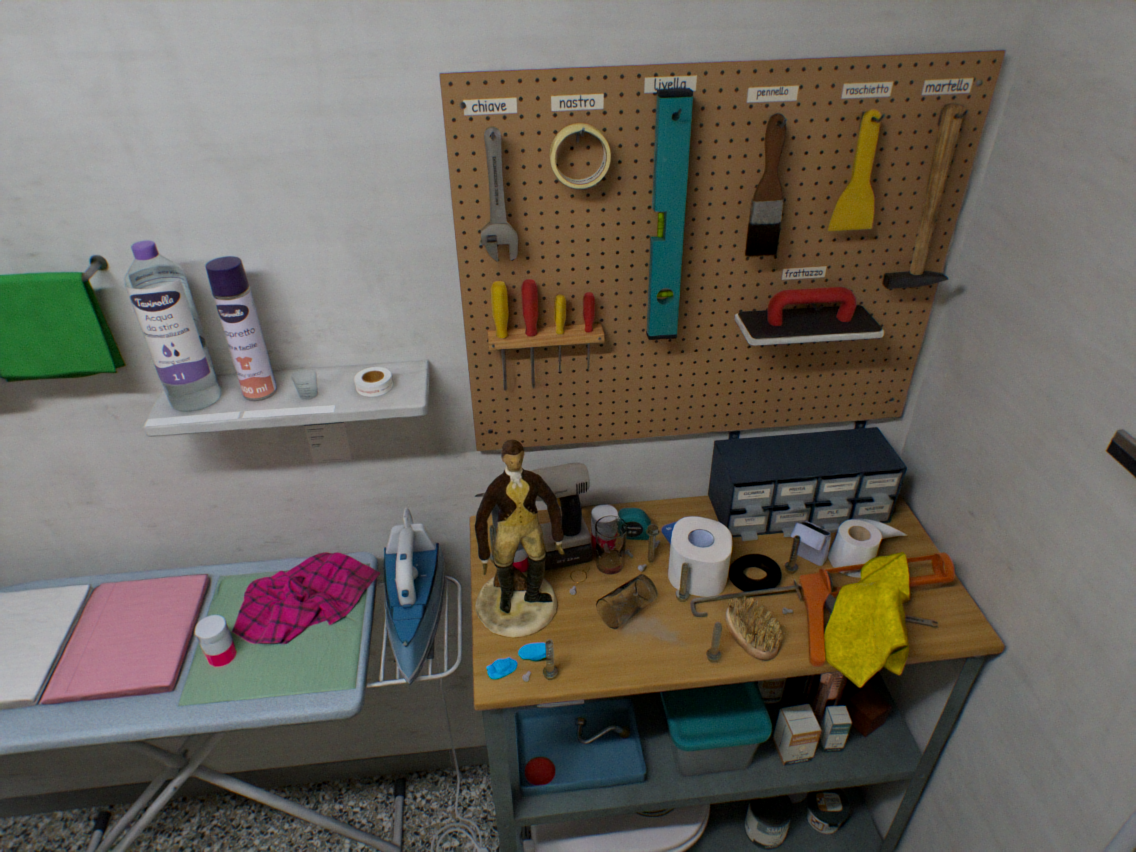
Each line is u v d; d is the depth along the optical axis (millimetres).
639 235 1300
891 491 1568
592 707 1724
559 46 1138
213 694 1341
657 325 1337
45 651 1393
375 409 1289
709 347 1443
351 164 1201
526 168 1214
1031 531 1279
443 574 1564
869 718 1642
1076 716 1208
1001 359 1321
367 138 1182
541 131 1184
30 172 1155
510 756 1653
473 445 1539
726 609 1426
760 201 1240
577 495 1447
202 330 1333
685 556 1411
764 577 1456
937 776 1630
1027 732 1328
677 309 1324
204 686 1354
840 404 1555
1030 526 1280
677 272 1287
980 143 1296
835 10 1151
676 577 1452
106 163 1160
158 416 1280
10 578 1603
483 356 1400
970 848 1529
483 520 1283
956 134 1214
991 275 1330
